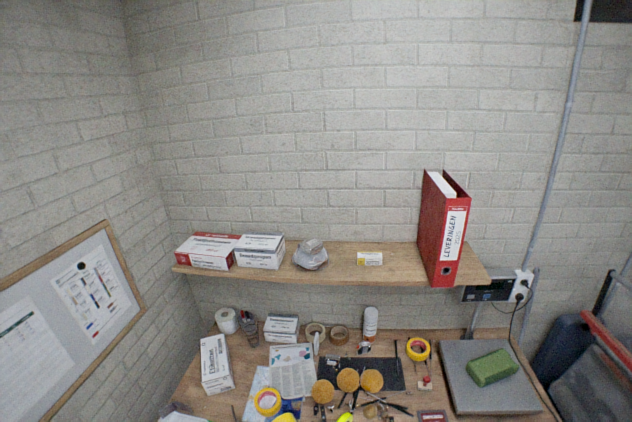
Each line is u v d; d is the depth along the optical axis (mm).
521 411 781
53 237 694
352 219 1098
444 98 861
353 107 925
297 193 1088
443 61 814
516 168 910
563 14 688
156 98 1009
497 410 793
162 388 1120
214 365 1047
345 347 1234
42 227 662
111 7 846
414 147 947
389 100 896
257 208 1142
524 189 935
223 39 886
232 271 983
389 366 1109
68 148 739
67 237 738
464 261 933
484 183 954
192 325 1410
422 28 784
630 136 787
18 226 600
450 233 738
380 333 1294
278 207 1125
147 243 1104
